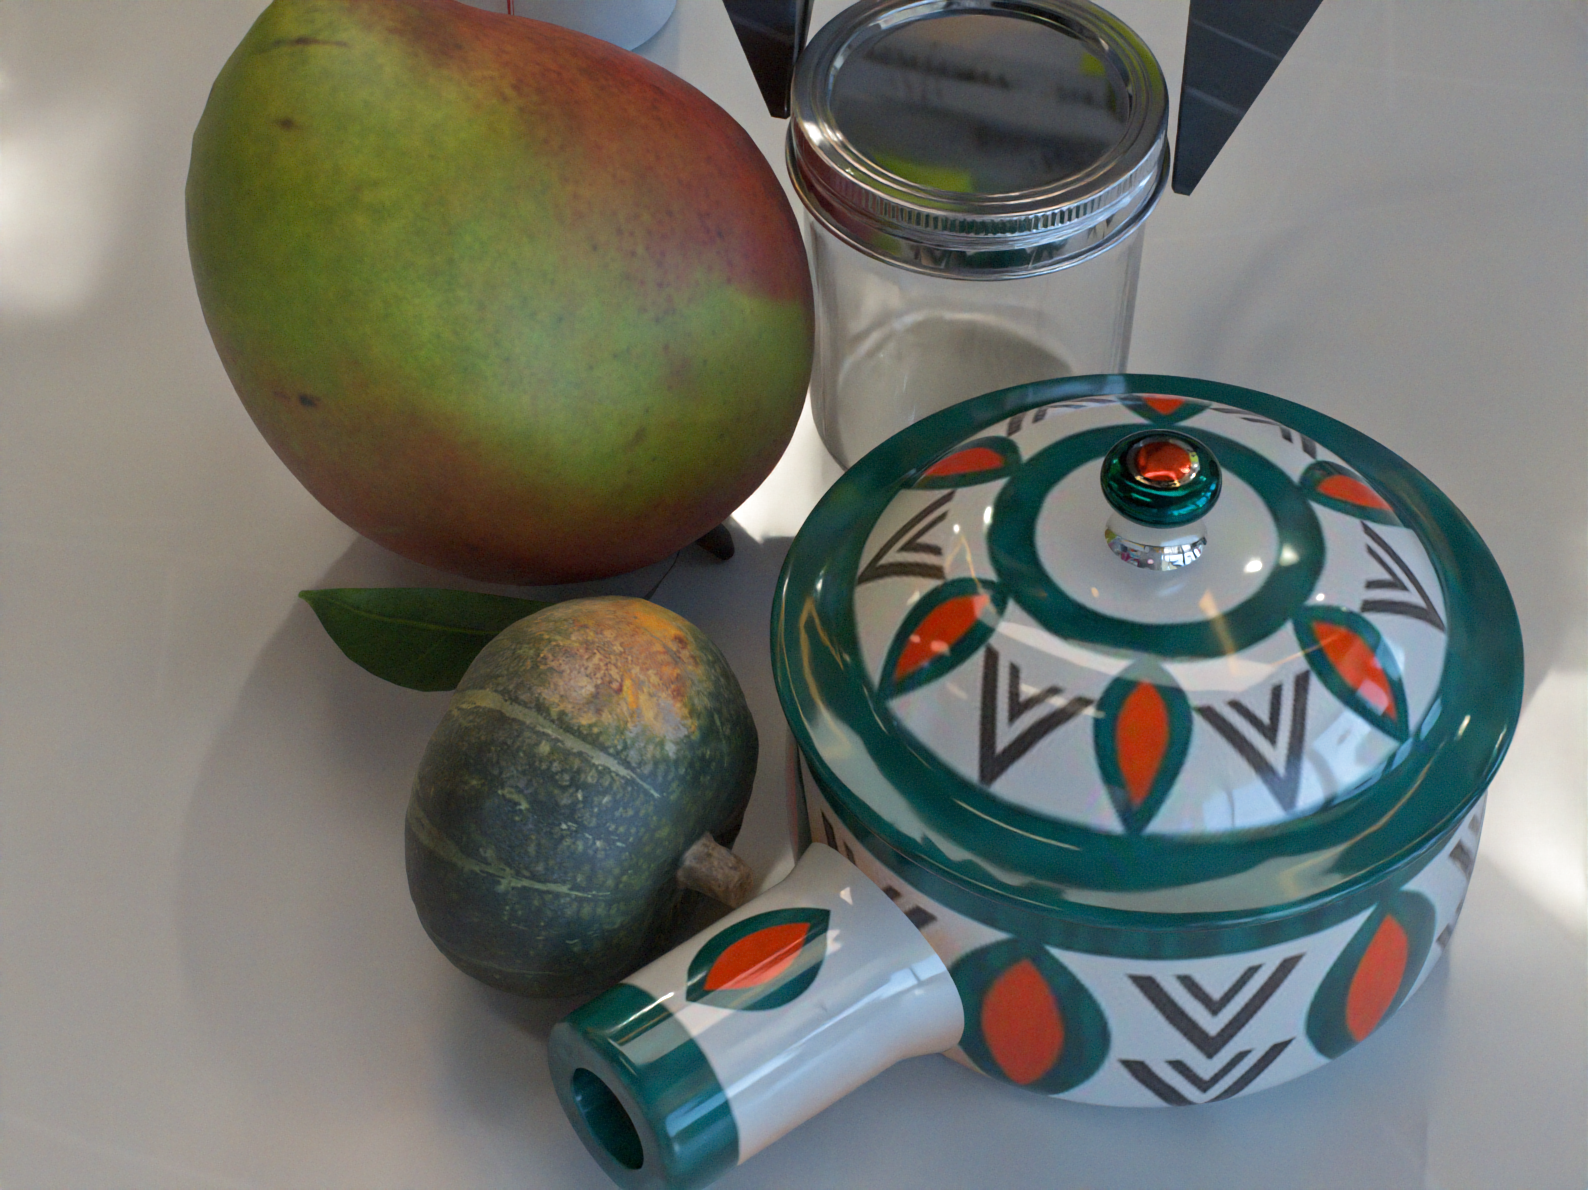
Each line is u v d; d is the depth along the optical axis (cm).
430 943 81.6
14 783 84.2
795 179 85.2
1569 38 100.1
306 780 84.3
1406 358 92.8
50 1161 78.1
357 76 79.3
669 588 87.9
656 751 76.3
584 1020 75.3
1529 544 89.1
